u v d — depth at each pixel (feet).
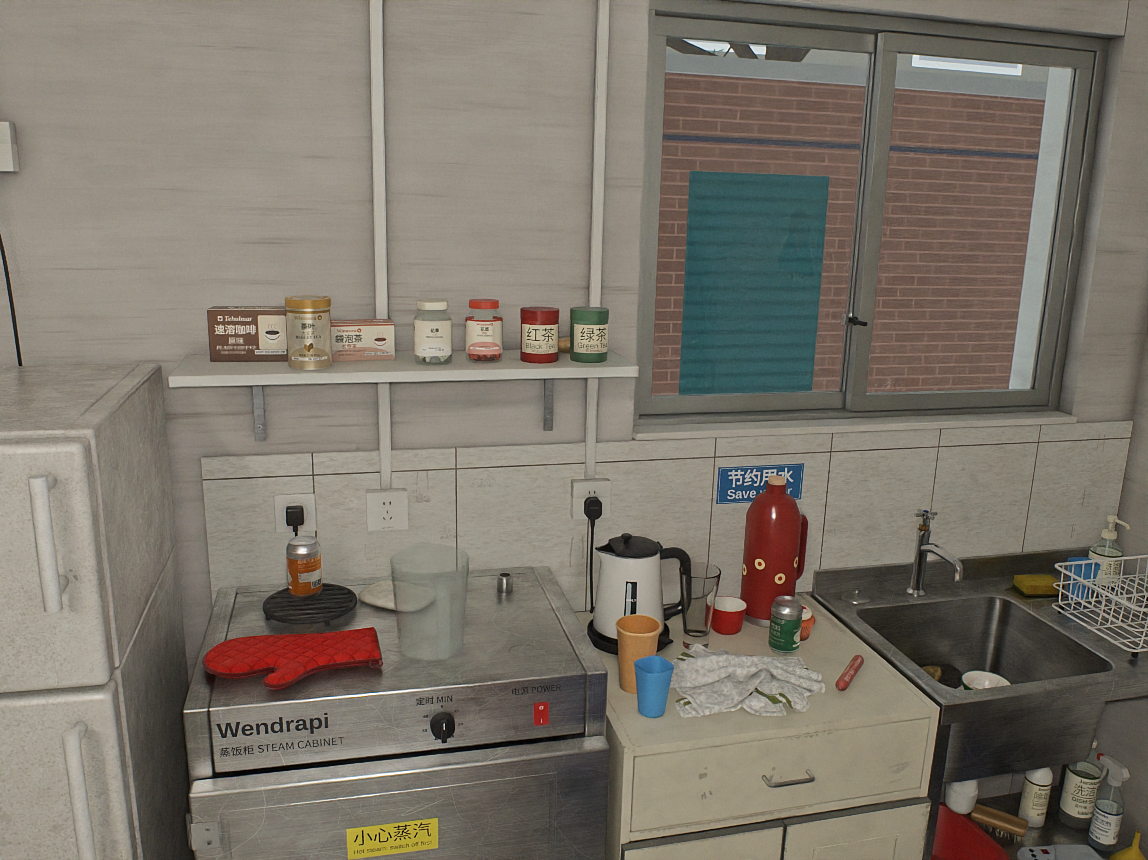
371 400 6.412
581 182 6.405
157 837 5.175
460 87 6.064
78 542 4.138
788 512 6.776
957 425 7.533
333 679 5.145
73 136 5.581
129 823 4.562
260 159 5.873
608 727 5.696
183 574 6.380
